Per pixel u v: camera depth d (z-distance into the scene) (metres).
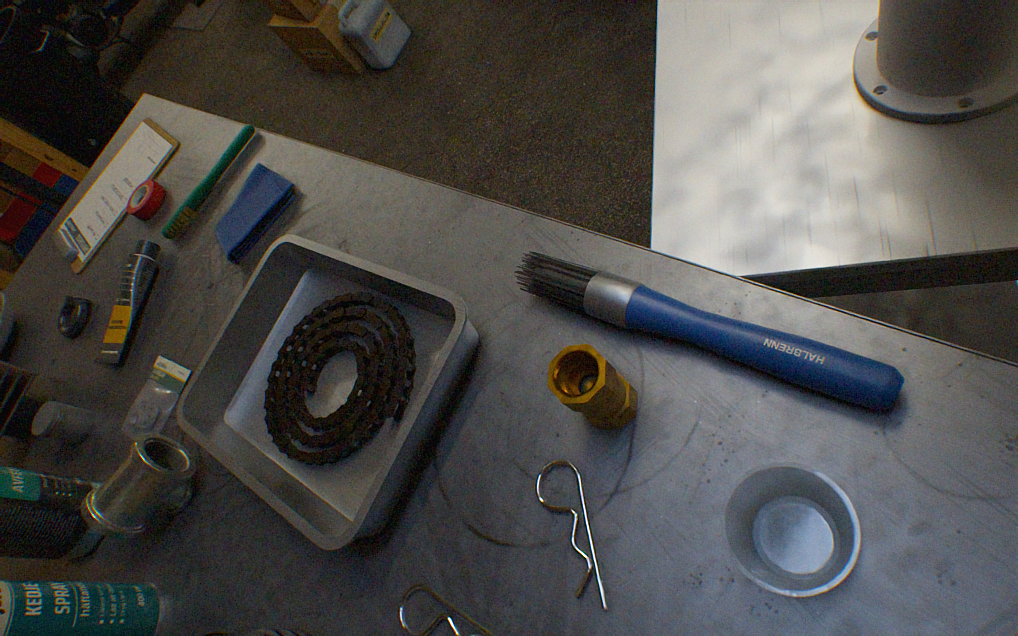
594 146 1.657
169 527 0.546
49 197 1.136
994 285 0.864
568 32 1.896
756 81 0.511
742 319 0.375
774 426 0.342
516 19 2.048
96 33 3.451
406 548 0.422
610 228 1.524
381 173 0.606
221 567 0.497
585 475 0.383
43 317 0.840
